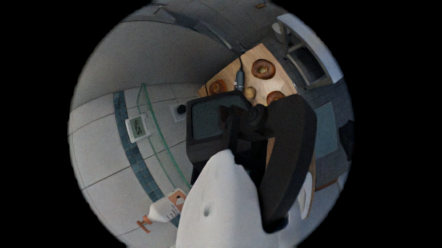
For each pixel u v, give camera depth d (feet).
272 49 2.690
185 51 1.041
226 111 0.317
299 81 2.565
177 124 1.490
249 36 2.506
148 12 0.270
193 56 1.215
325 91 1.857
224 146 0.196
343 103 1.188
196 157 0.328
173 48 0.891
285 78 1.021
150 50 0.728
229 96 0.476
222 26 1.829
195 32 0.767
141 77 1.051
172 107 1.486
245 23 1.760
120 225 0.387
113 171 0.688
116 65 0.569
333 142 1.969
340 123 1.558
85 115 0.504
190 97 1.850
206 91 1.821
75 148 0.294
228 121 0.228
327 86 1.695
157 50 0.789
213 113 0.417
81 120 0.439
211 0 0.727
